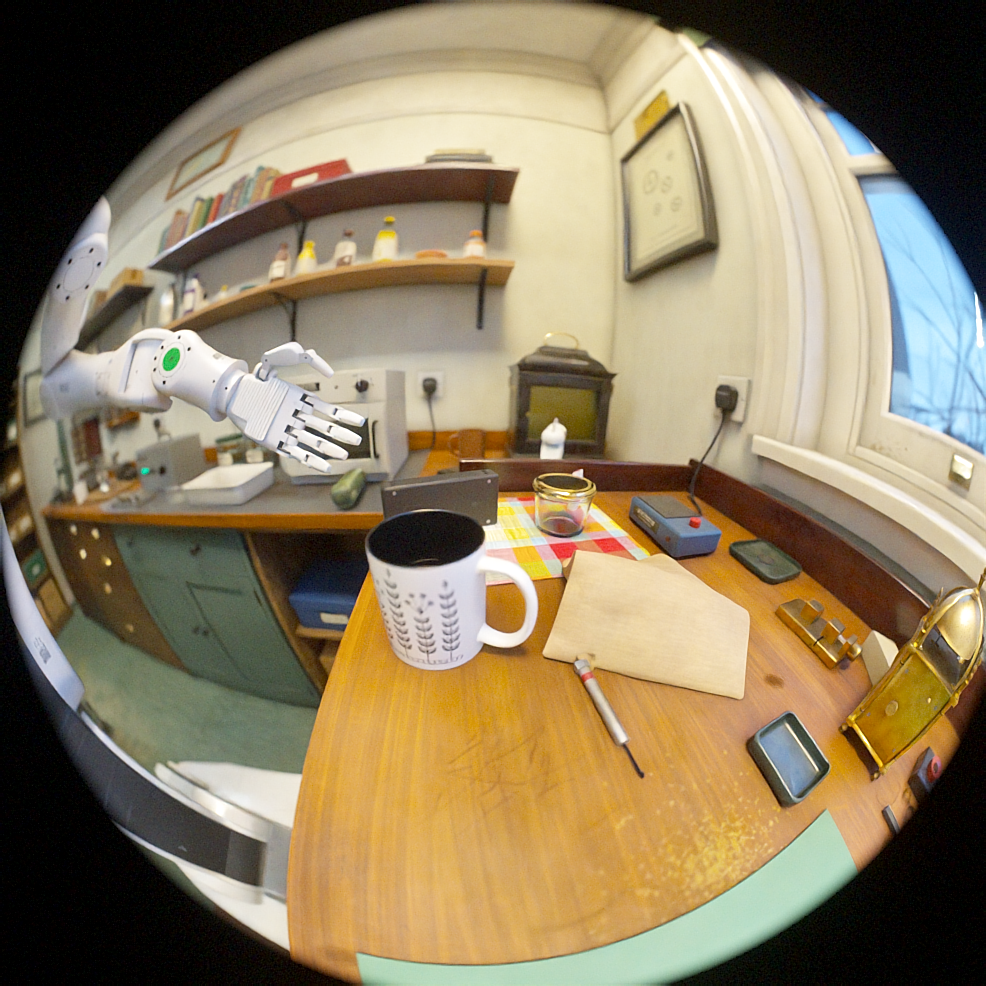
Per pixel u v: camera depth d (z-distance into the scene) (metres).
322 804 0.090
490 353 0.942
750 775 0.100
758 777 0.096
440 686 0.187
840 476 0.247
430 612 0.176
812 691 0.141
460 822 0.099
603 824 0.096
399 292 0.812
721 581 0.305
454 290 0.838
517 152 0.613
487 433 1.033
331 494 0.535
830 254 0.203
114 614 0.553
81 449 0.472
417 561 0.246
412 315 0.852
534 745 0.149
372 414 0.620
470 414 1.016
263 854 0.125
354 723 0.148
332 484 0.685
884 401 0.217
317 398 0.292
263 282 0.679
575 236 0.795
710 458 0.570
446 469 0.748
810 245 0.213
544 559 0.345
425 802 0.108
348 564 0.868
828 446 0.342
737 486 0.454
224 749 0.542
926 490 0.143
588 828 0.095
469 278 0.775
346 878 0.050
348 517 0.545
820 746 0.092
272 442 0.268
